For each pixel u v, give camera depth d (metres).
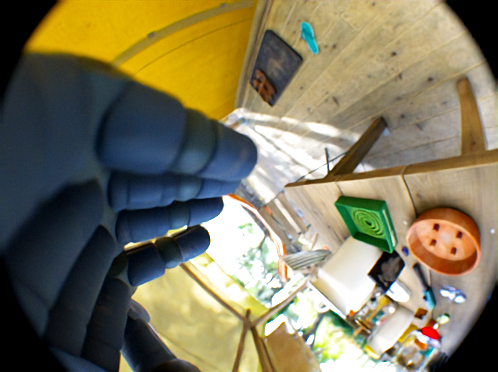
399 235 0.280
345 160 0.708
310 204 0.620
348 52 0.674
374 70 0.631
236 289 2.711
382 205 0.269
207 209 0.064
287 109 1.541
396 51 0.453
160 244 0.058
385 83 0.630
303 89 1.185
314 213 0.646
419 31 0.283
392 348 0.718
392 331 0.350
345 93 0.905
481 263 0.080
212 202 0.065
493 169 0.055
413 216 0.220
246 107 2.194
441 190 0.145
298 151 1.928
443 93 0.373
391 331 0.353
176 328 1.494
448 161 0.129
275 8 0.743
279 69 1.205
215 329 1.916
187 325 1.648
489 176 0.063
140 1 0.327
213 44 0.899
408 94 0.553
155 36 0.555
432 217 0.154
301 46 0.881
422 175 0.168
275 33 0.934
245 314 2.596
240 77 1.595
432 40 0.260
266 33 0.974
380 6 0.334
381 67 0.584
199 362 1.287
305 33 0.762
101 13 0.252
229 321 2.228
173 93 1.106
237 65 1.344
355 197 0.352
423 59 0.363
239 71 1.471
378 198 0.286
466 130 0.173
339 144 1.287
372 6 0.363
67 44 0.238
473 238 0.085
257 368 1.709
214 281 2.660
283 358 1.416
